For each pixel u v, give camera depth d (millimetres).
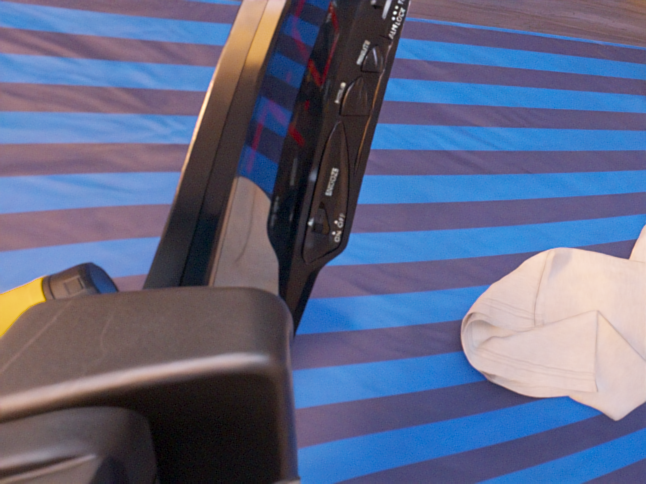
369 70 186
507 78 644
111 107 357
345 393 348
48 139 324
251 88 106
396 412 361
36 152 317
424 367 398
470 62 626
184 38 426
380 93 190
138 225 326
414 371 391
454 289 457
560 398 444
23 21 358
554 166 605
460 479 353
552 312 494
